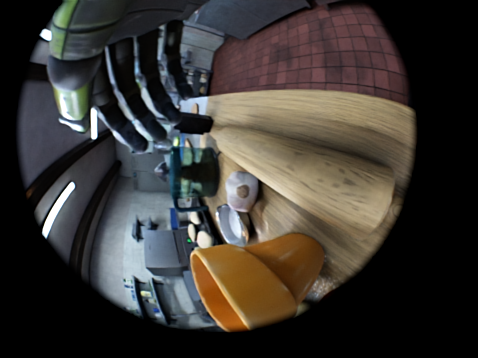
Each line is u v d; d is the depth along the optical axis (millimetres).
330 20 426
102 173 1988
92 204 1196
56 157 566
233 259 55
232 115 297
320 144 104
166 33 63
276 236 127
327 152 69
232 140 176
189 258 1007
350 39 334
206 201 402
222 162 321
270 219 148
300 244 69
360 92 394
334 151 67
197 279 77
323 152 72
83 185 1143
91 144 1430
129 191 2660
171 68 85
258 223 168
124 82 62
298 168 79
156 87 85
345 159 53
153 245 1049
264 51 1357
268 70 1307
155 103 91
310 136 118
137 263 904
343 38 395
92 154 1610
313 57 737
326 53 604
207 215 358
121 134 66
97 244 772
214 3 908
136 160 2598
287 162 91
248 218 189
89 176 1406
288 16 875
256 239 160
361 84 374
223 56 2656
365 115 54
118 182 2803
